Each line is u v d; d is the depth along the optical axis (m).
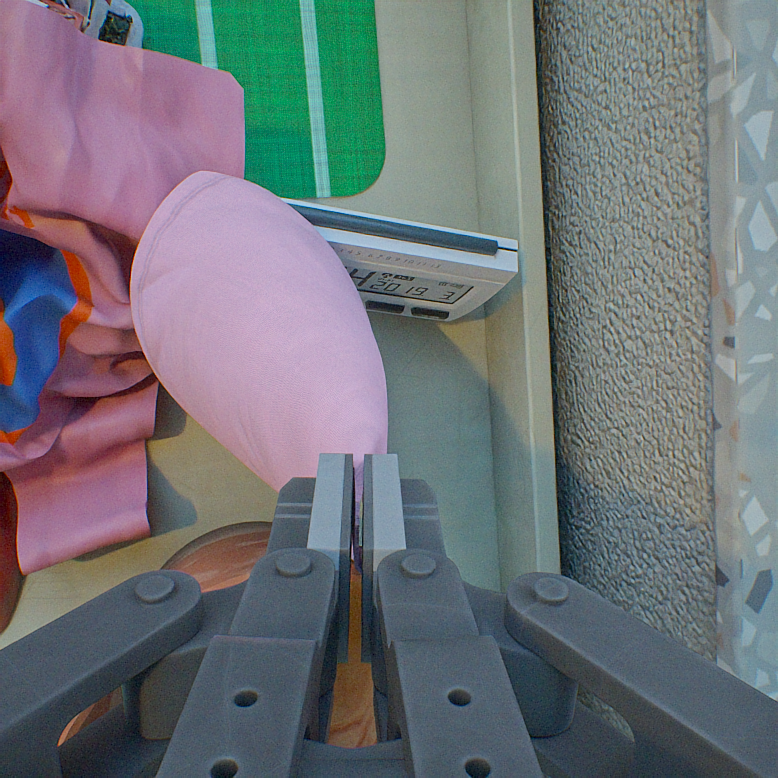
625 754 0.103
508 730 0.075
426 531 0.128
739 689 0.088
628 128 0.322
